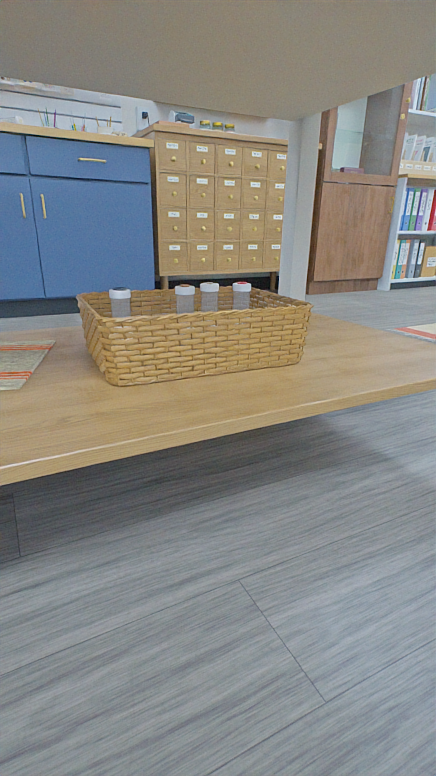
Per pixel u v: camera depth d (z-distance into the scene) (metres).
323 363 0.796
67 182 2.102
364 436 1.012
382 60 0.738
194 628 0.524
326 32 0.634
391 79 0.830
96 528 0.692
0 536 0.673
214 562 0.625
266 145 2.604
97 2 0.561
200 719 0.430
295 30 0.629
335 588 0.584
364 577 0.604
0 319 2.188
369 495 0.788
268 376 0.722
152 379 0.679
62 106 2.397
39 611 0.545
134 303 0.887
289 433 1.020
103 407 0.589
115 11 0.583
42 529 0.689
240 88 0.886
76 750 0.405
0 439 0.498
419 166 3.334
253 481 0.825
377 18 0.593
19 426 0.531
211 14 0.585
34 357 0.791
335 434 1.019
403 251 3.386
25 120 2.343
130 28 0.630
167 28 0.628
